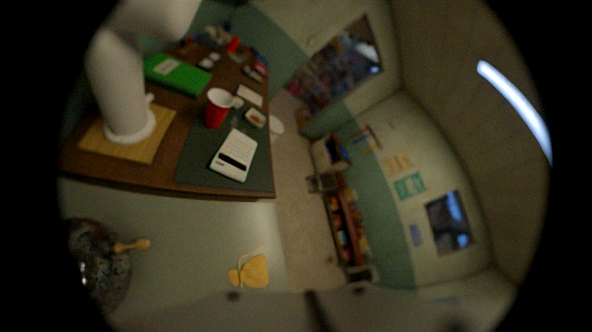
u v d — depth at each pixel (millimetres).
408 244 1249
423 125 1342
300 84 3197
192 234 176
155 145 160
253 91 563
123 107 68
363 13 631
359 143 2137
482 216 577
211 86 351
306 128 2337
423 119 1341
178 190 188
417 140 1408
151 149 151
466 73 348
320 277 1226
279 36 834
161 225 134
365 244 1563
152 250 102
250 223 293
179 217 169
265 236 307
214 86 364
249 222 292
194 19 226
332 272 1419
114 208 68
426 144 1302
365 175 1968
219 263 188
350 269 1567
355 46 2512
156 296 67
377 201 1742
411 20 463
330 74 3740
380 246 1532
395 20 618
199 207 211
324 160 2134
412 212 1327
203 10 227
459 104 602
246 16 574
